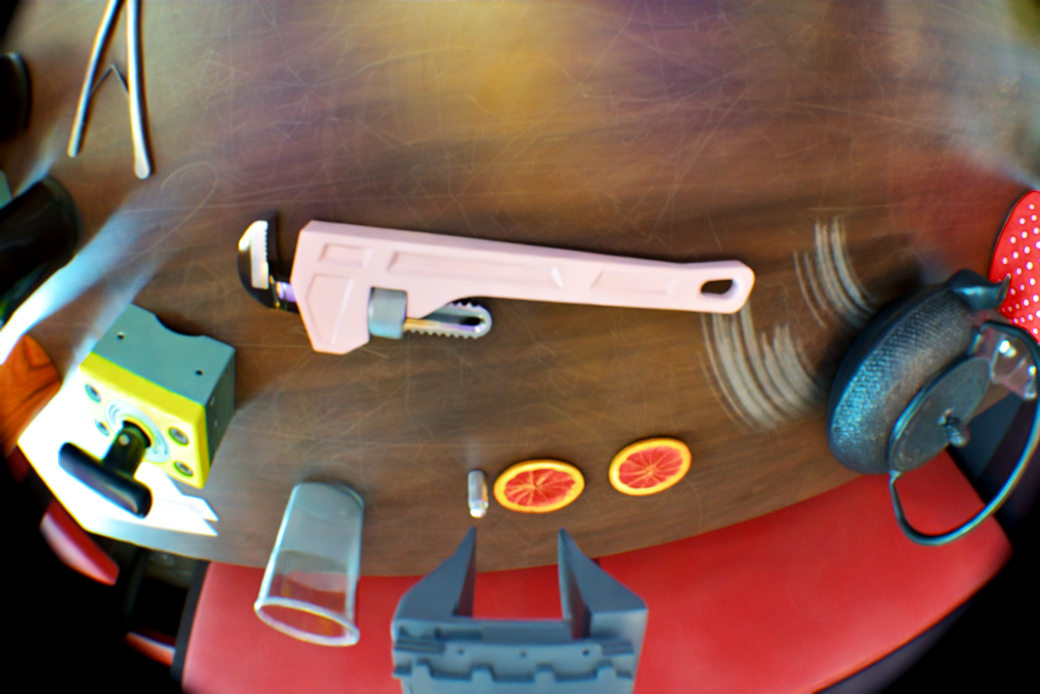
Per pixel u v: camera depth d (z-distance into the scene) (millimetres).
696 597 611
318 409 303
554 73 235
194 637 519
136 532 372
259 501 342
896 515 274
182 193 236
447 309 258
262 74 218
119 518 361
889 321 273
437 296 251
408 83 230
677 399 326
